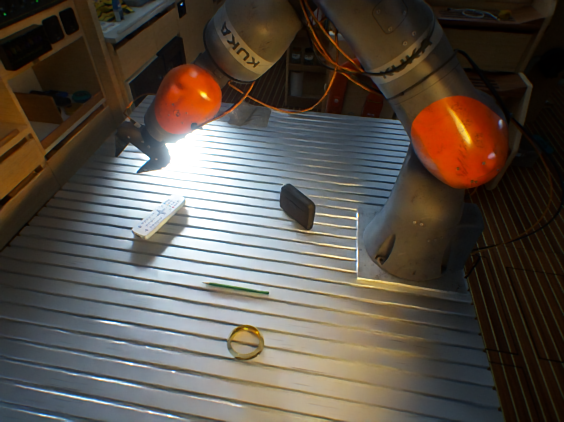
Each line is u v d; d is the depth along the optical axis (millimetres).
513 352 1523
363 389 715
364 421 674
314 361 754
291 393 719
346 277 910
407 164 827
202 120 744
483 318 1636
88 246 983
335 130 1420
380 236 908
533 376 1453
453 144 616
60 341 775
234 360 762
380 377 733
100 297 855
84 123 1654
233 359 759
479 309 1669
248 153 1295
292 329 805
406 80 602
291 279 903
